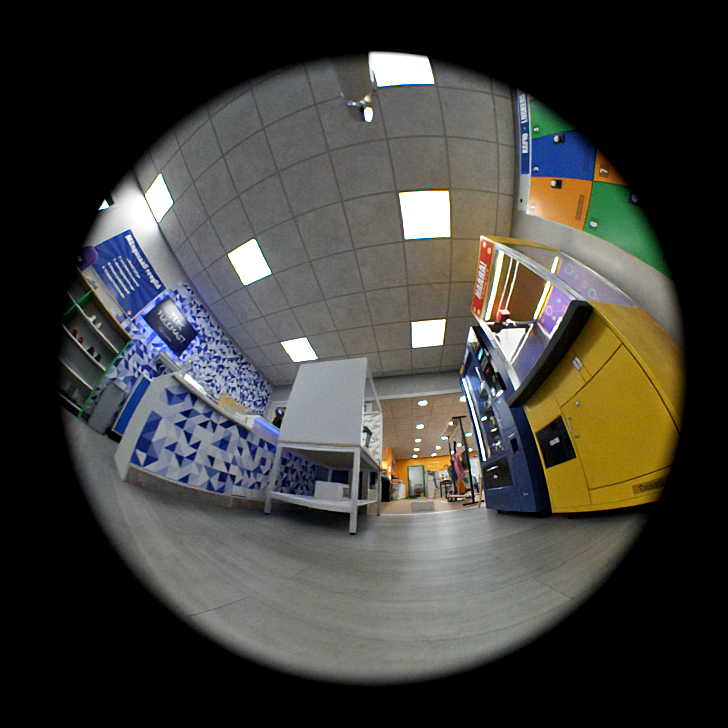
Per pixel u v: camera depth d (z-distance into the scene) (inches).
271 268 77.07
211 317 94.56
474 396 81.77
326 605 7.83
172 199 31.22
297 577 12.22
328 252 72.95
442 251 69.94
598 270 20.64
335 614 6.65
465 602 6.91
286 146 31.78
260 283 83.27
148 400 23.90
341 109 21.70
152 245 39.10
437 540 30.28
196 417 33.43
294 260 74.99
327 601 8.52
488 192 43.66
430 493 263.16
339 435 59.63
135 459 14.06
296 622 4.68
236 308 94.95
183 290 68.85
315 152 36.09
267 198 48.86
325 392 72.98
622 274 13.33
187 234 50.16
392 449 342.04
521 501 30.15
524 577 7.16
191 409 32.26
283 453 69.45
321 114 22.66
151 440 19.25
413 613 6.84
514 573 8.73
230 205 46.73
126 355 36.10
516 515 33.97
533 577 6.40
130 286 33.19
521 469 33.46
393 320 104.29
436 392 128.18
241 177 37.76
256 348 125.07
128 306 34.43
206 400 36.35
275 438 66.38
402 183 47.58
